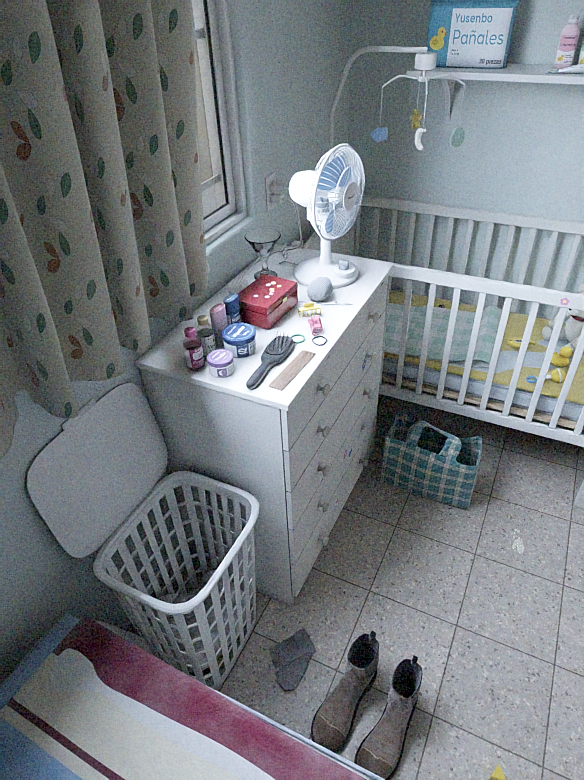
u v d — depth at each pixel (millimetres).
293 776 1008
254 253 1885
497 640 1741
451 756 1495
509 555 1982
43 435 1220
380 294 1801
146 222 1255
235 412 1379
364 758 1456
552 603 1832
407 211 2395
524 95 2010
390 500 2201
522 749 1502
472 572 1934
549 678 1645
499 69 1883
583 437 1956
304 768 1017
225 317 1438
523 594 1861
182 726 1080
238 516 1590
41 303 975
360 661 1666
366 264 1816
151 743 1059
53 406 1123
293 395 1288
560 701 1594
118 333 1316
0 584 1216
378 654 1570
